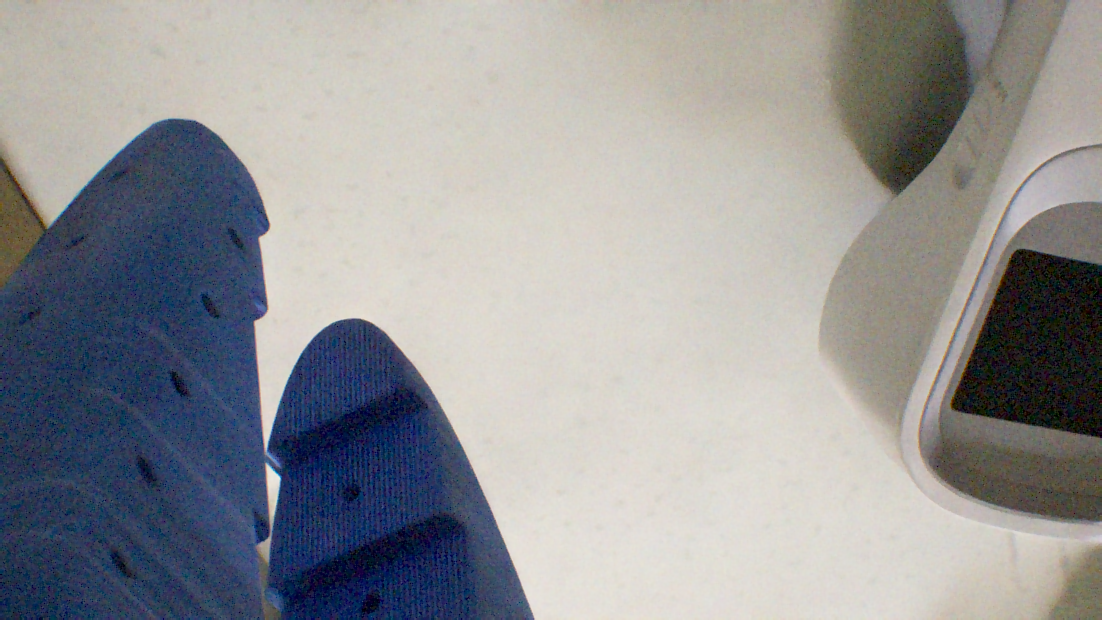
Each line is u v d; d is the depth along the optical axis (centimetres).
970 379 27.0
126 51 29.1
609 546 34.8
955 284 26.3
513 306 32.0
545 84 29.8
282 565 17.8
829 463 34.1
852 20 29.5
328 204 30.8
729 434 33.6
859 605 35.9
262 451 14.9
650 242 31.4
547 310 32.0
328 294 31.7
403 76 29.6
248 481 14.5
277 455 18.3
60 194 30.4
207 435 14.3
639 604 35.6
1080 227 26.3
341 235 31.1
